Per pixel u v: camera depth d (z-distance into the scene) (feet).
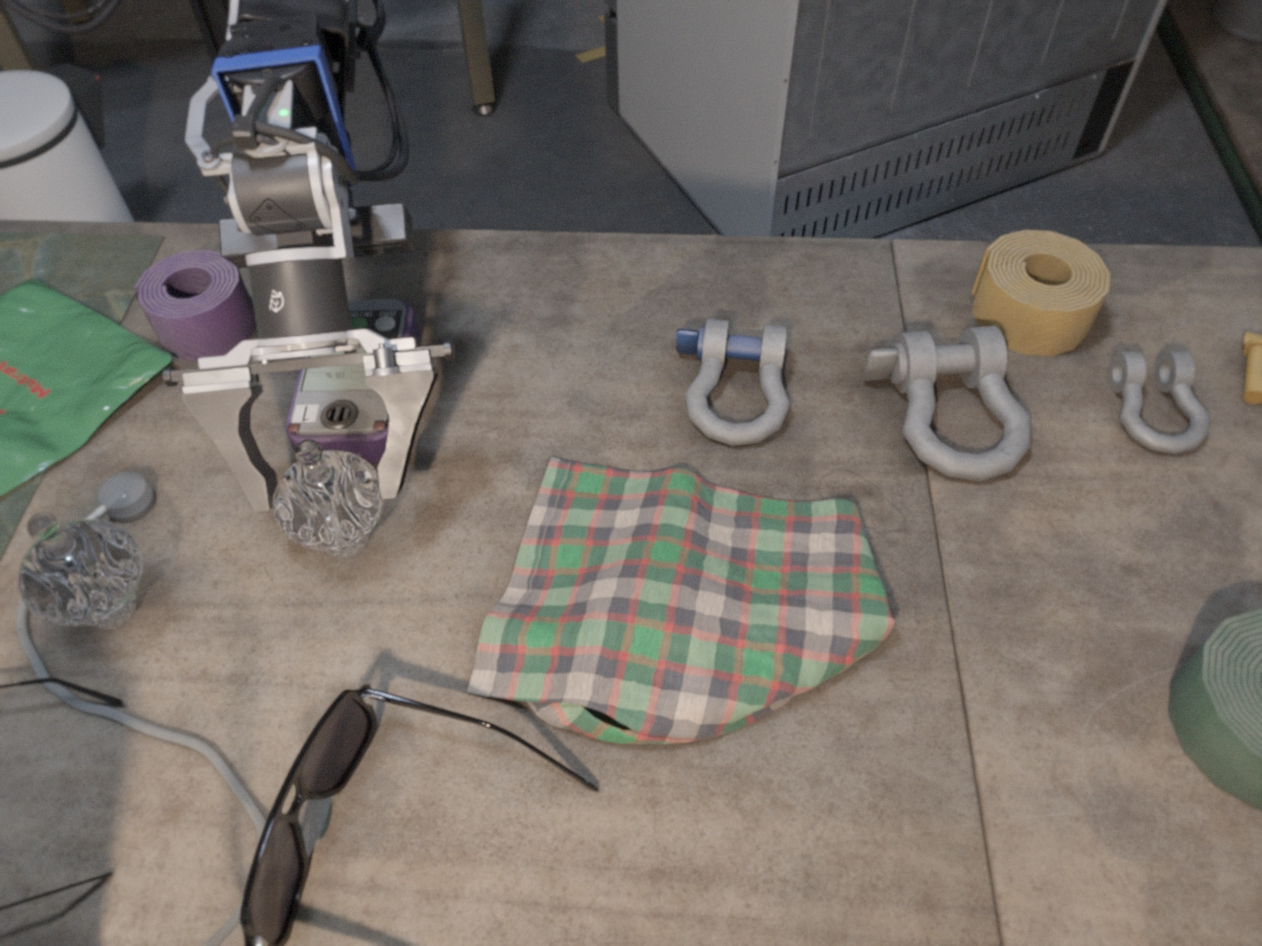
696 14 6.225
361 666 2.059
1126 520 2.242
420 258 2.816
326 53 2.186
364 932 1.750
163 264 2.586
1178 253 2.773
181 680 2.047
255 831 1.859
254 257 1.966
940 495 2.293
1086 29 6.520
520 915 1.763
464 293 2.726
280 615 2.134
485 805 1.881
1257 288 2.684
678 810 1.869
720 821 1.856
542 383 2.522
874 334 2.605
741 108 6.147
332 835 1.853
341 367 2.412
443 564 2.204
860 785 1.892
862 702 1.992
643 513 2.212
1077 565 2.174
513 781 1.908
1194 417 2.366
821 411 2.451
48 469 2.384
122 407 2.499
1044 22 6.295
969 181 7.063
